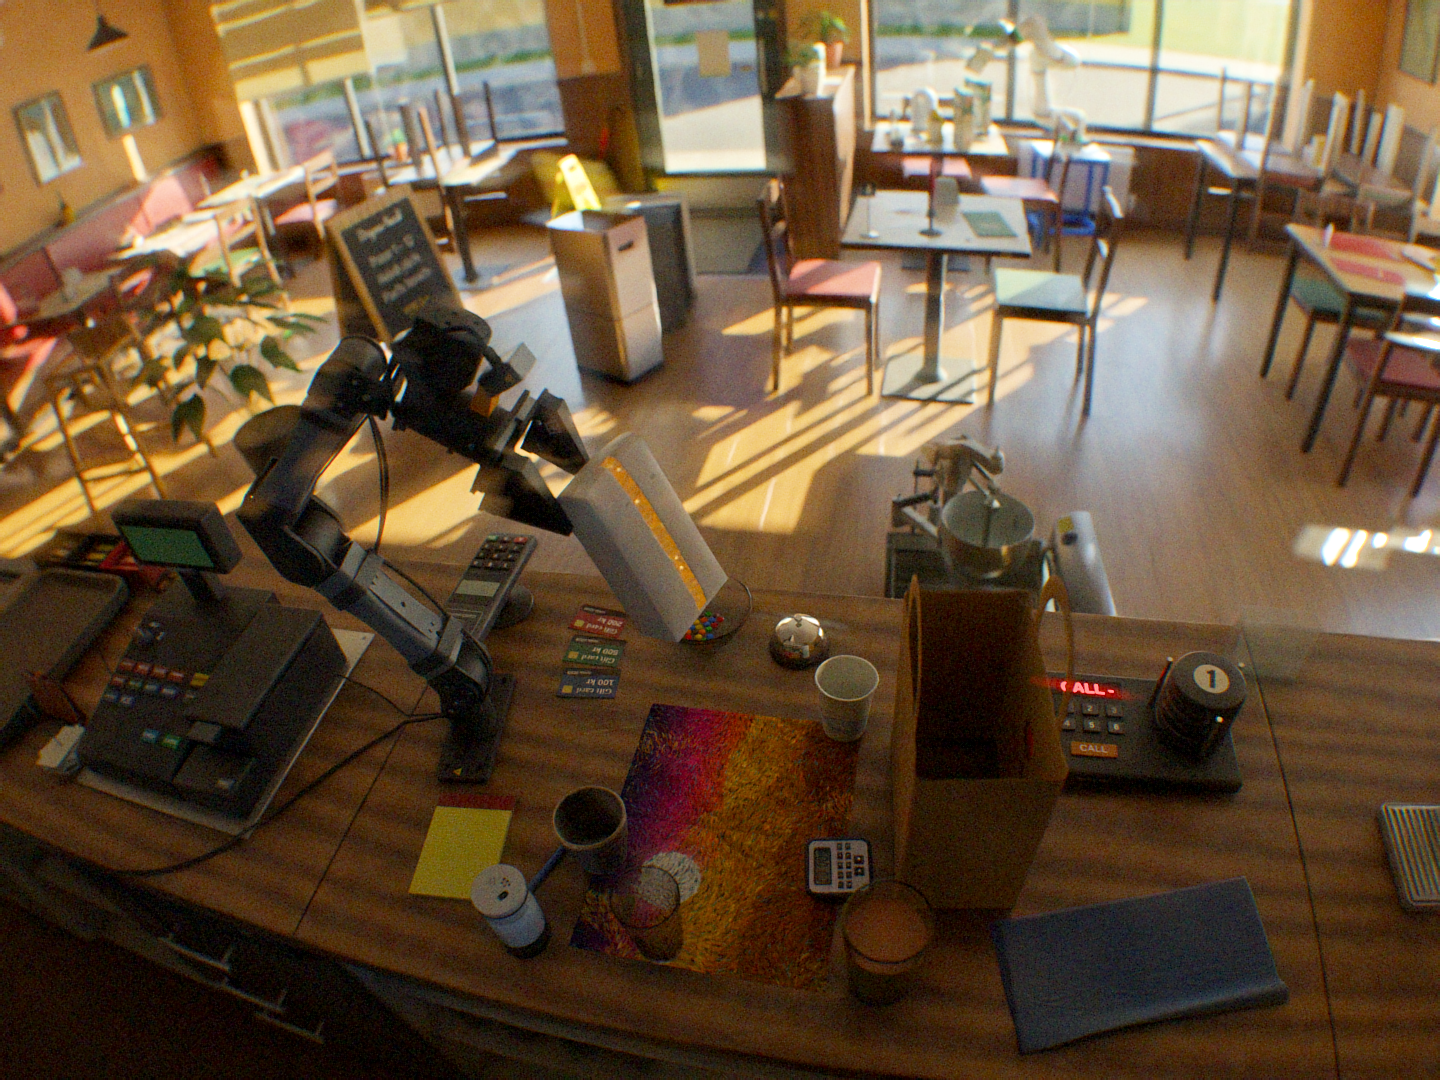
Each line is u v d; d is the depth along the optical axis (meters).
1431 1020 0.667
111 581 1.433
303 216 5.449
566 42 4.946
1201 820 0.917
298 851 1.004
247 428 3.238
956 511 2.231
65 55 4.315
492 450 0.763
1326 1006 0.715
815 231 4.338
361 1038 1.387
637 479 0.830
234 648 1.138
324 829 1.029
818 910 0.898
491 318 4.569
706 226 5.400
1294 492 2.790
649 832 0.996
